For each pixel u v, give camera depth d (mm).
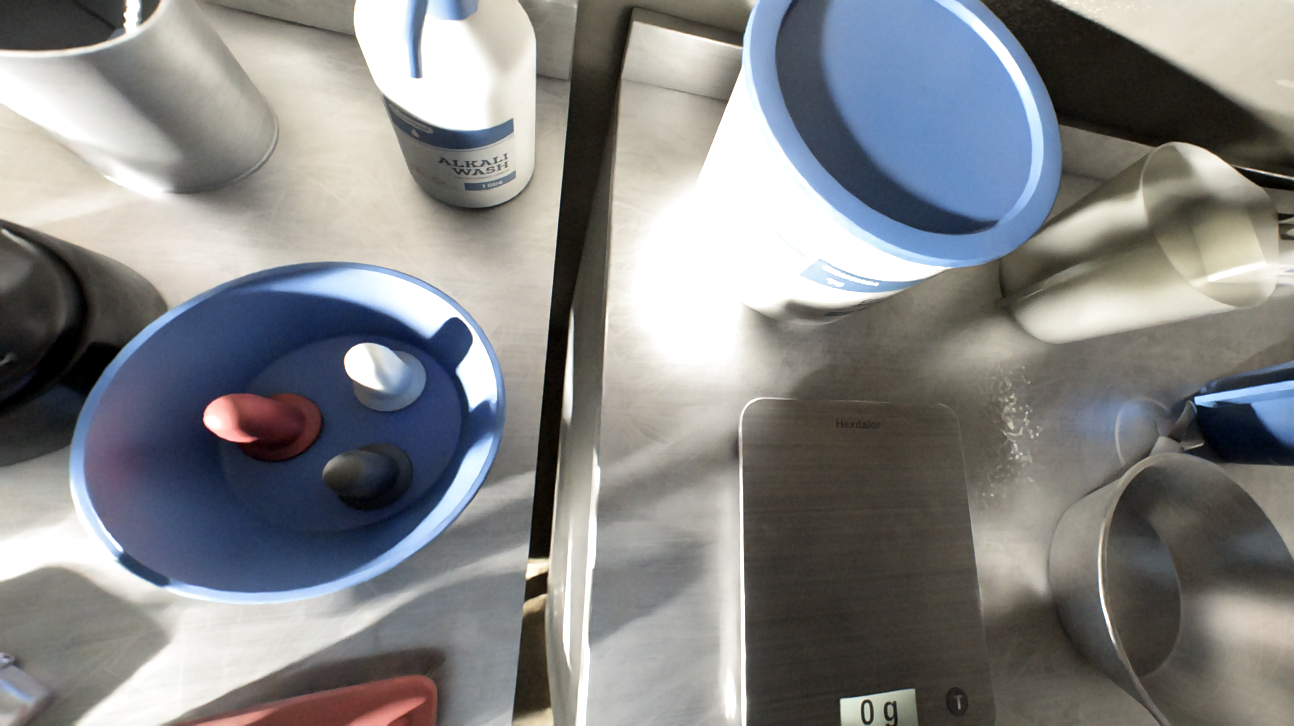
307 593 309
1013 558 511
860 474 466
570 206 773
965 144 372
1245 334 712
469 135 368
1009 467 538
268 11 446
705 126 534
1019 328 592
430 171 410
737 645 414
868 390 511
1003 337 581
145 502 315
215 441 361
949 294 574
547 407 1264
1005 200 370
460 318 375
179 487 333
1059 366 595
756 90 319
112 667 328
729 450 454
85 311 323
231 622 346
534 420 431
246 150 401
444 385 414
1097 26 494
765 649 403
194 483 342
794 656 408
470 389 398
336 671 355
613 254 468
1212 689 497
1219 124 633
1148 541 563
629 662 389
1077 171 686
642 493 423
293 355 389
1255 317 728
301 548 347
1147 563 554
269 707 312
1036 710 477
